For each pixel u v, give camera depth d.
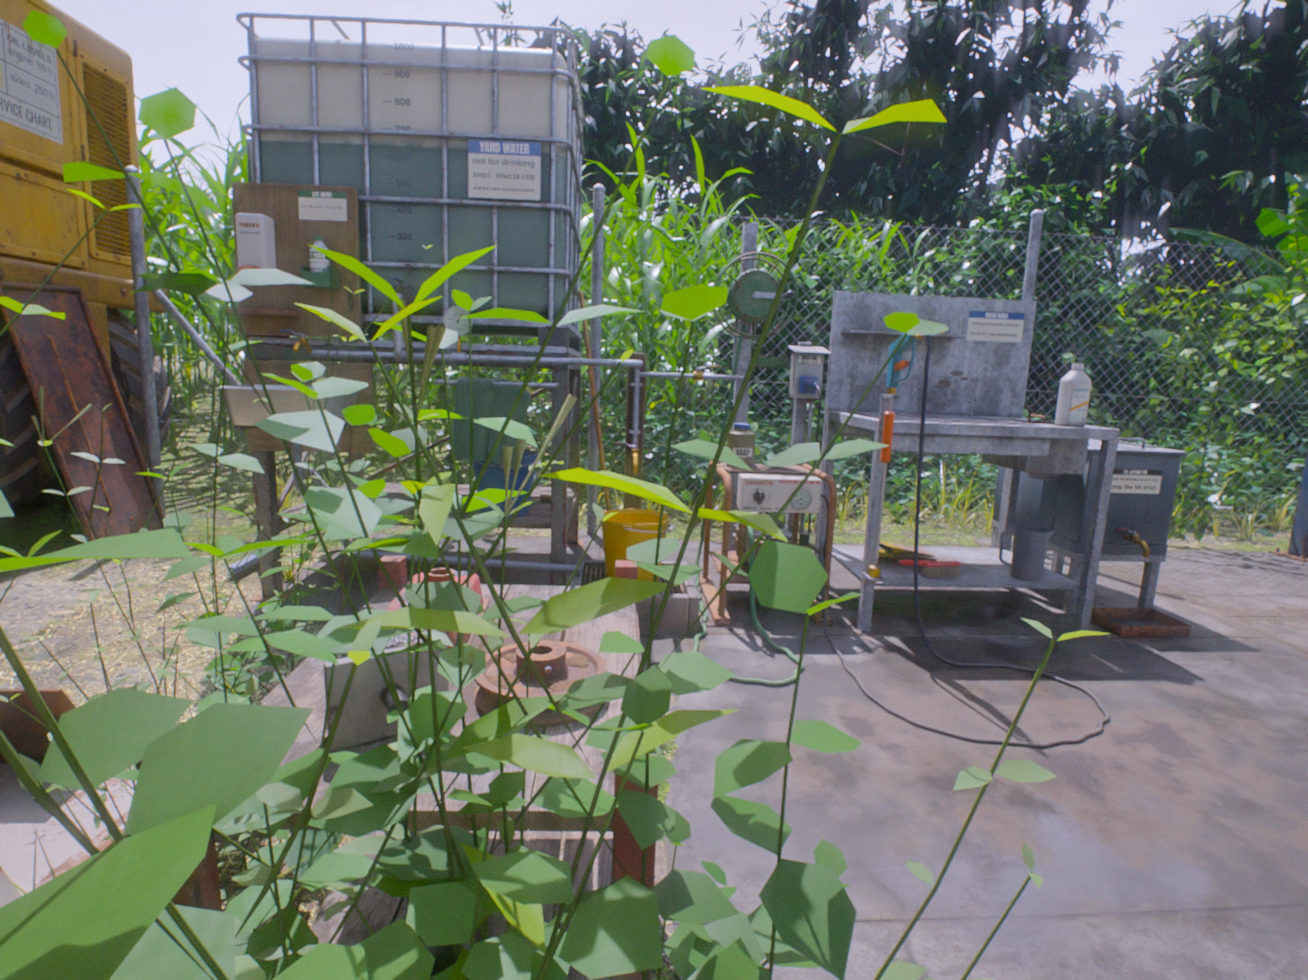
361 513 0.371
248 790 0.160
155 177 0.381
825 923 0.287
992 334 3.006
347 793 0.253
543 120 2.429
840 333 2.971
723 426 2.993
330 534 0.409
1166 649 2.462
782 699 1.988
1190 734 1.847
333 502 0.376
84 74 3.543
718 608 2.591
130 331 3.980
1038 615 2.791
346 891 0.395
